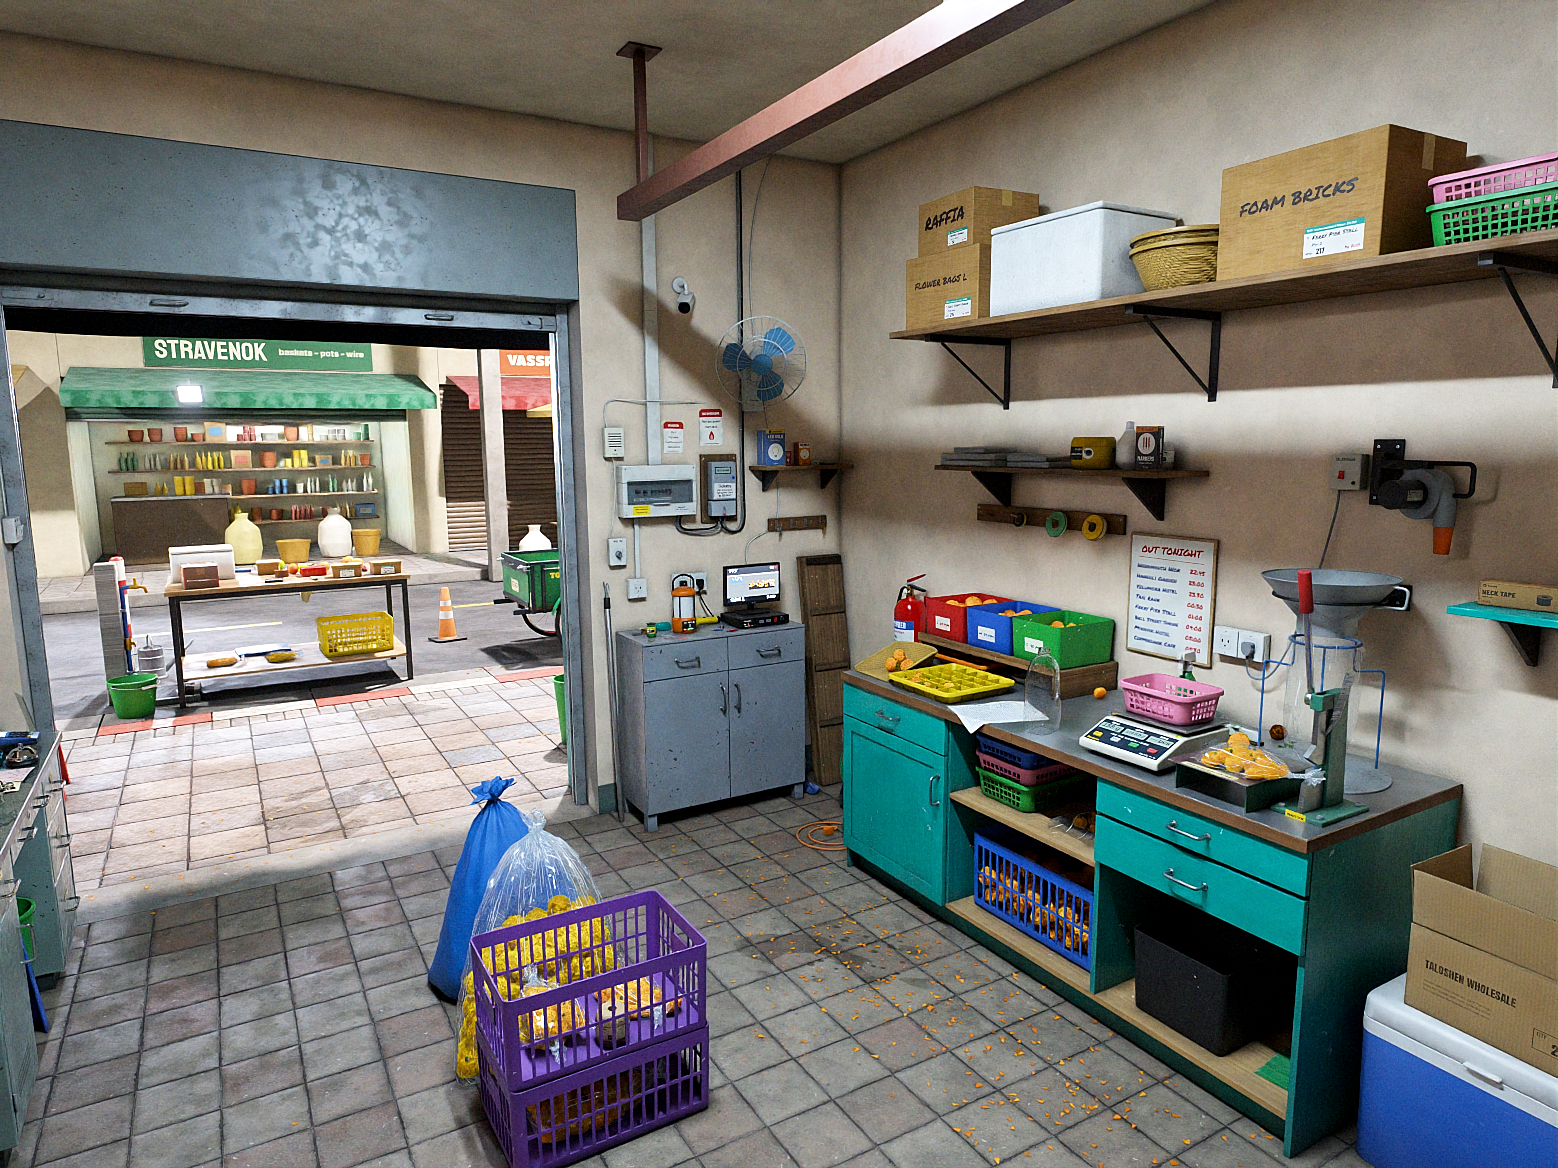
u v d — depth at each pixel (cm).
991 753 326.2
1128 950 290.6
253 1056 276.8
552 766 519.1
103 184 329.7
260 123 350.1
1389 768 267.5
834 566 491.6
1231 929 278.7
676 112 394.7
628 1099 239.9
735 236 450.2
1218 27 297.4
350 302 390.3
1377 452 266.7
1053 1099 256.2
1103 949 284.5
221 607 1020.5
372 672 730.7
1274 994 264.2
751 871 391.8
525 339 585.2
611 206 418.9
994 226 347.2
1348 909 233.7
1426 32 248.5
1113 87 332.4
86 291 345.9
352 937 342.5
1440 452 253.8
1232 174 257.1
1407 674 265.5
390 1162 235.8
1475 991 212.0
